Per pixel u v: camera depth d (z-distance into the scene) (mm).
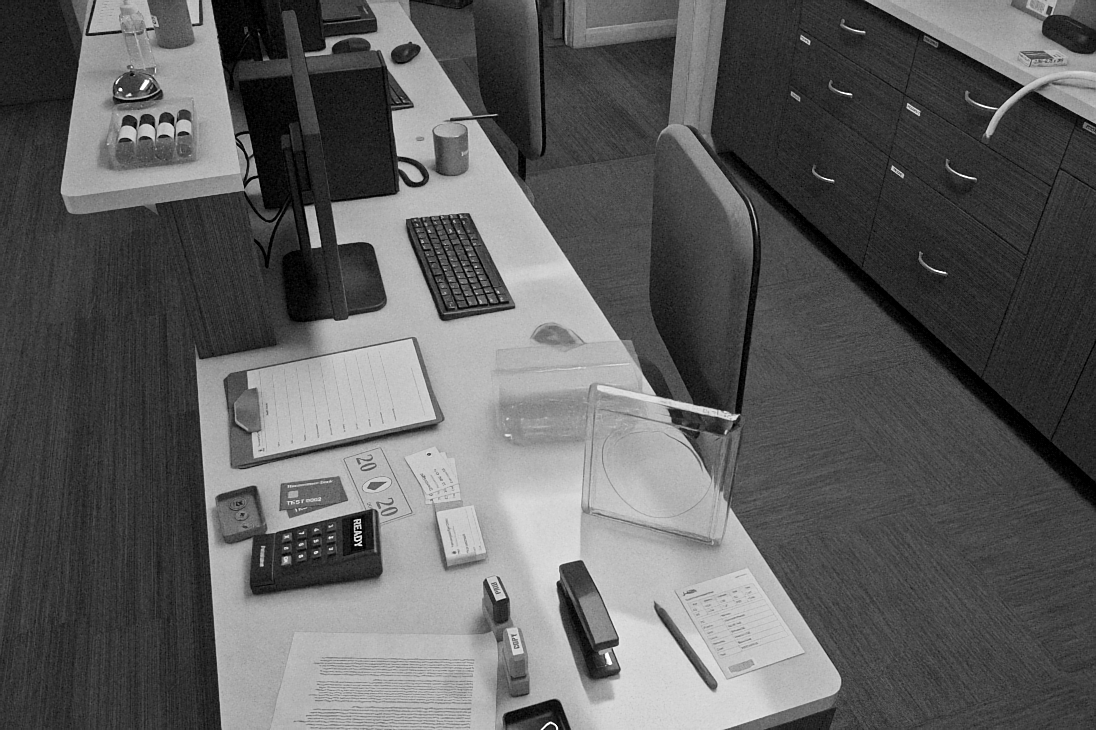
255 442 1450
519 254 1889
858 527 2304
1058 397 2339
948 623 2085
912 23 2547
